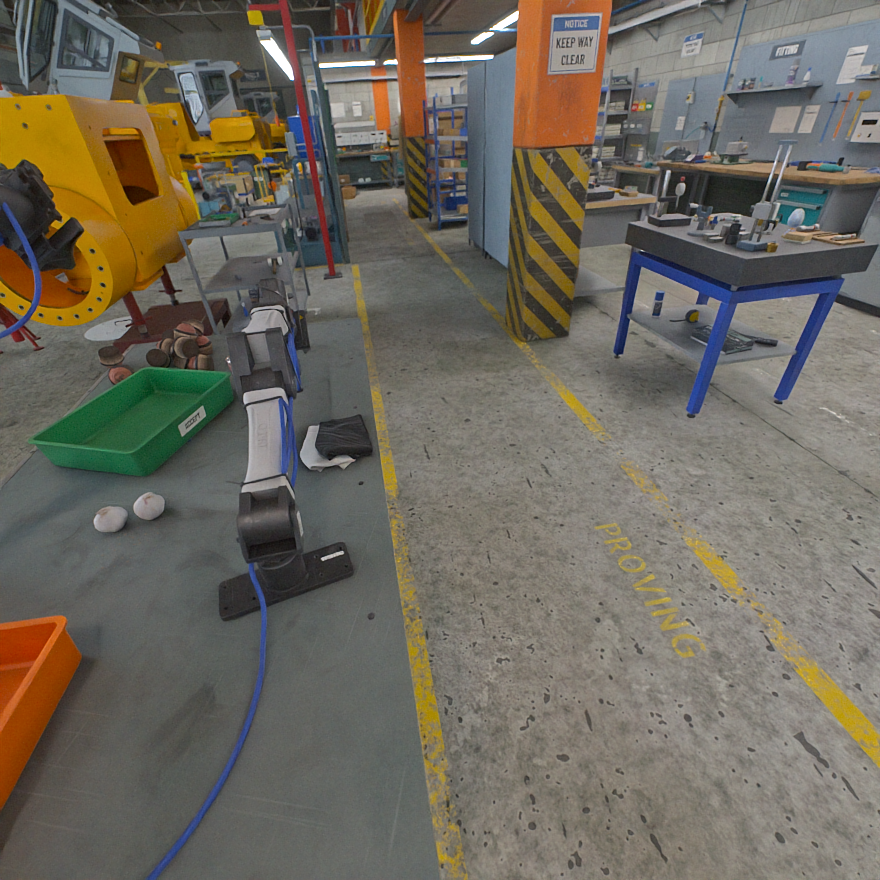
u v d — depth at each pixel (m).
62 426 0.991
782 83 4.412
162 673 0.585
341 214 5.442
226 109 14.001
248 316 3.680
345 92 11.675
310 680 0.567
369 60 10.832
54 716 0.548
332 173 5.185
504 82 4.126
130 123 2.980
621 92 6.866
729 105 5.034
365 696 0.547
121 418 1.121
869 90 3.712
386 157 12.098
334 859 0.426
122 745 0.518
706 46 5.240
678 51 5.662
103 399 1.081
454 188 8.483
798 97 4.281
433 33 7.349
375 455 0.949
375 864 0.422
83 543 0.785
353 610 0.646
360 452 0.929
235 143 14.538
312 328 1.584
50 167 2.437
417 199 8.076
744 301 2.101
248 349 0.763
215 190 8.216
